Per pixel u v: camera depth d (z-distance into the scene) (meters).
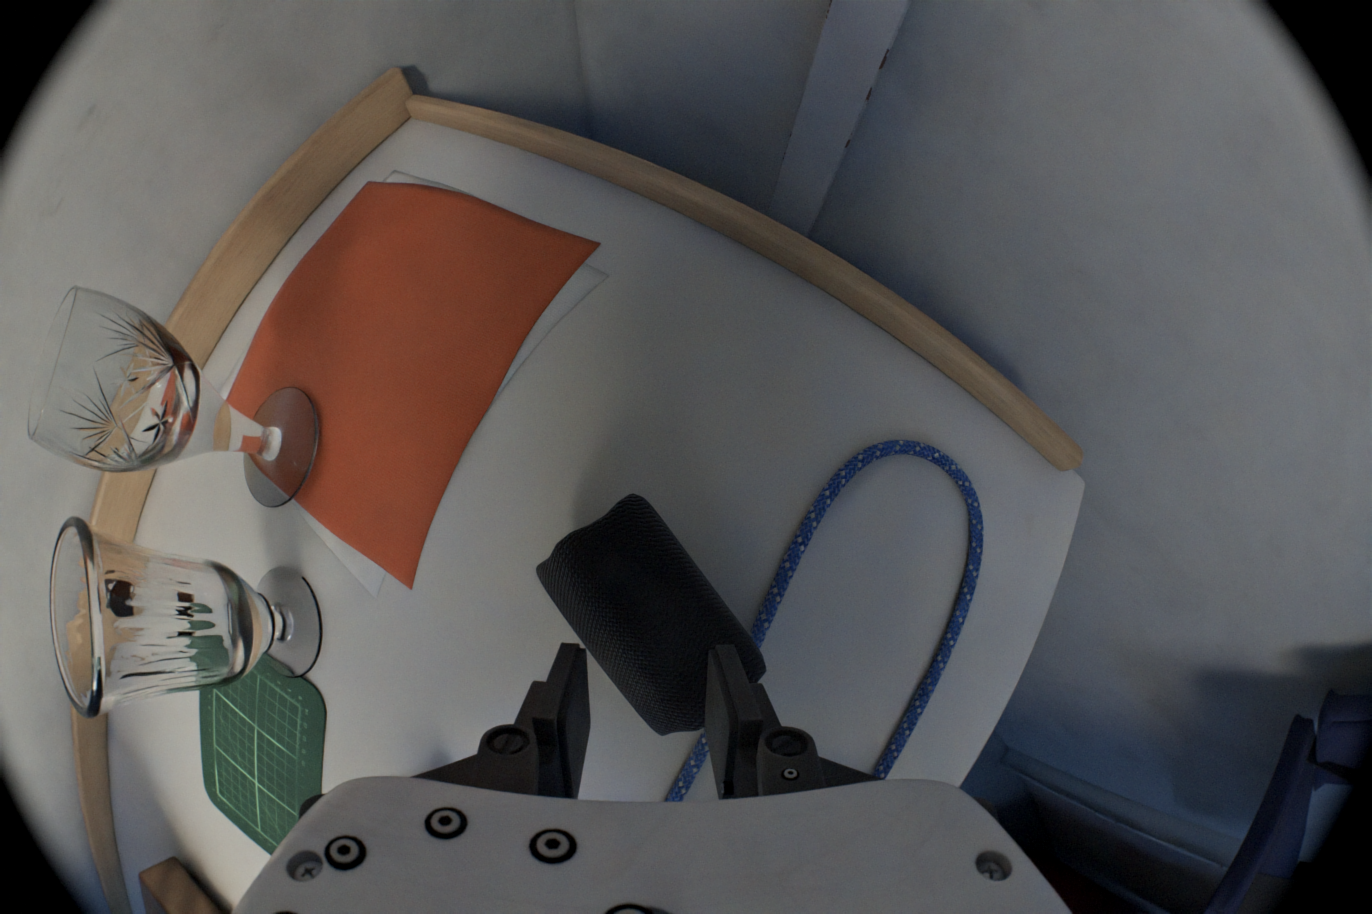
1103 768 0.480
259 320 0.224
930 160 0.232
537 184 0.250
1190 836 0.227
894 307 0.218
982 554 0.215
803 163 0.267
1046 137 0.153
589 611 0.153
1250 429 0.122
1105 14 0.067
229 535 0.194
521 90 0.364
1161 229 0.126
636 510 0.164
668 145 0.433
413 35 0.213
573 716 0.095
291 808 0.158
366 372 0.215
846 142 0.231
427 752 0.180
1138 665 0.315
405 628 0.194
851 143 0.271
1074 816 0.637
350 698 0.182
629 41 0.326
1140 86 0.082
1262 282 0.079
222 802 0.147
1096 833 0.549
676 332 0.231
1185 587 0.220
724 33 0.256
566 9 0.314
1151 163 0.107
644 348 0.228
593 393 0.222
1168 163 0.098
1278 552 0.115
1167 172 0.101
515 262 0.235
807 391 0.228
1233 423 0.134
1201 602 0.205
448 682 0.190
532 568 0.204
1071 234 0.183
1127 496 0.253
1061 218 0.182
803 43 0.222
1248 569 0.147
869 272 0.364
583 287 0.234
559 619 0.200
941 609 0.208
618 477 0.214
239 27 0.088
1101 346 0.212
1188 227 0.109
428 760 0.179
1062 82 0.119
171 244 0.146
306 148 0.200
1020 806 0.832
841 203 0.328
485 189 0.248
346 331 0.221
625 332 0.230
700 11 0.248
